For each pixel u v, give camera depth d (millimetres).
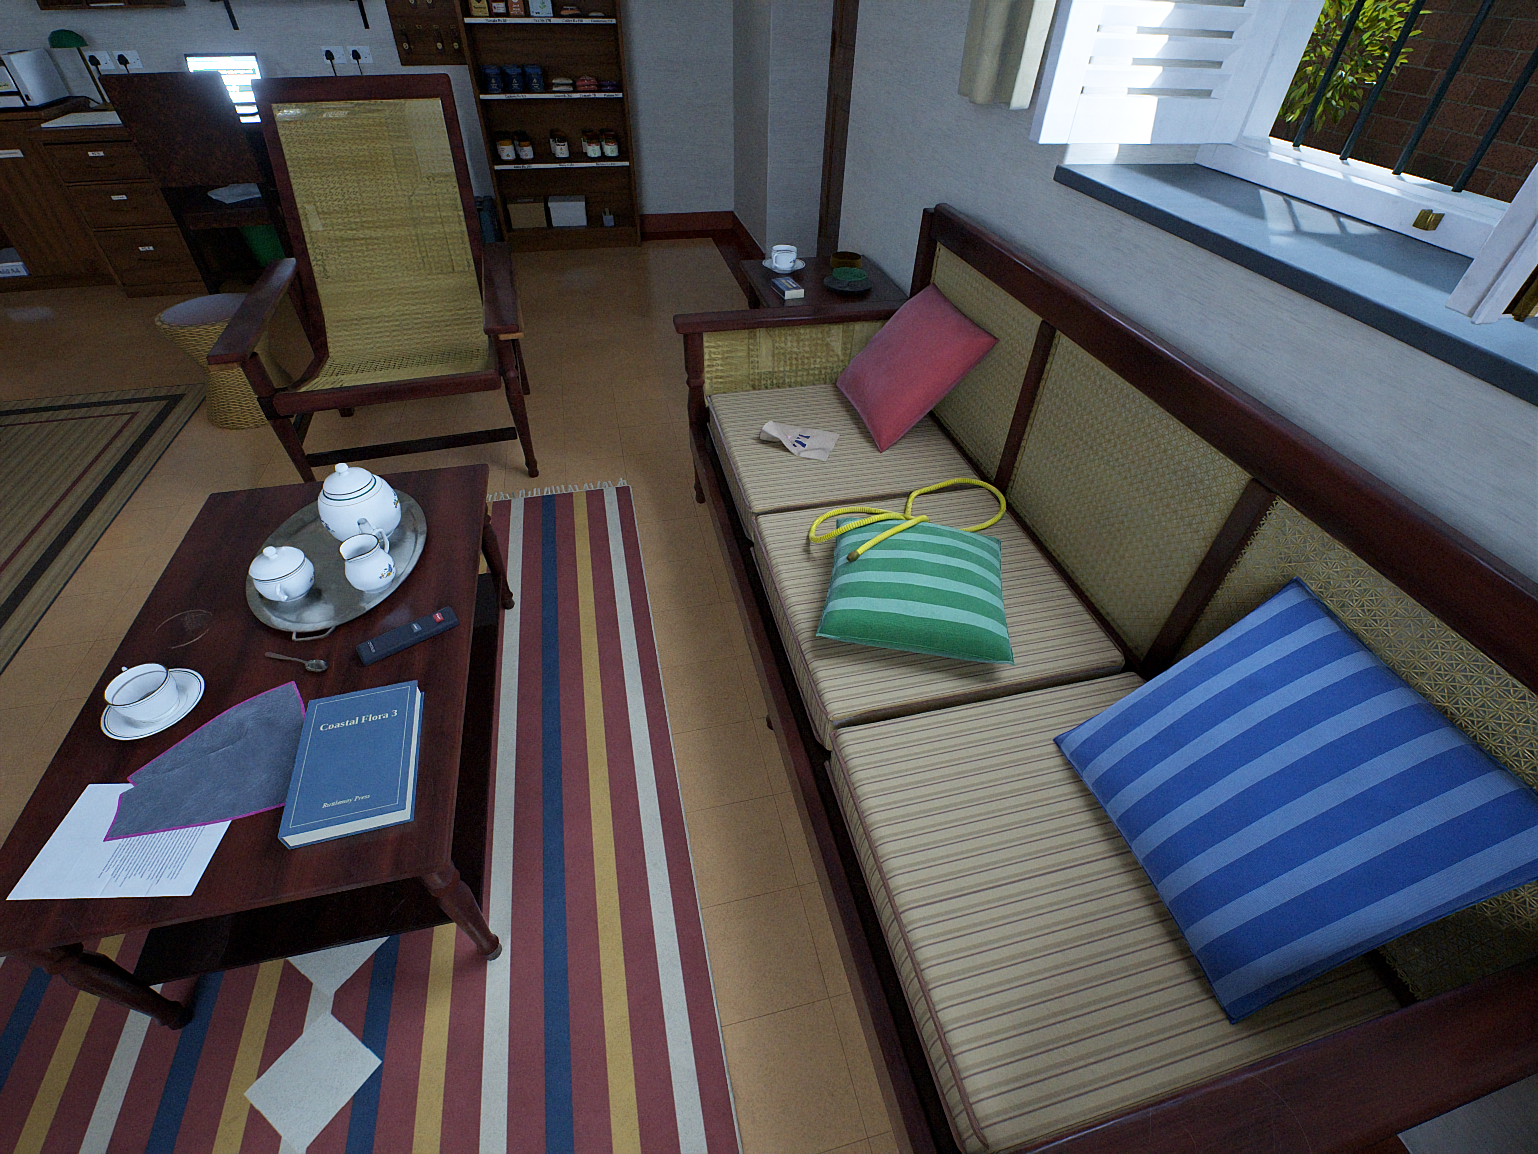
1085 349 1292
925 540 1291
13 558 1946
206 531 1395
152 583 1895
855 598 1201
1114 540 1316
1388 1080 599
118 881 867
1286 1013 817
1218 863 837
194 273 3412
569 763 1508
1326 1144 564
